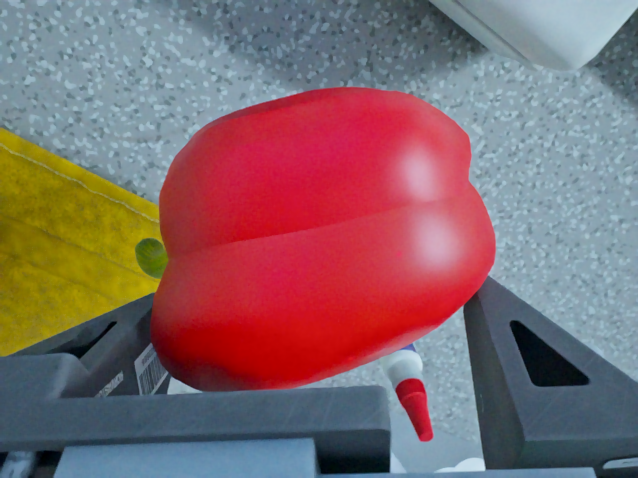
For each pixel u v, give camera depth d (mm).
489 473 72
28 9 210
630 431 91
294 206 97
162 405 77
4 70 221
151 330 111
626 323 328
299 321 97
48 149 241
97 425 76
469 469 271
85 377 90
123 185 253
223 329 99
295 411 74
